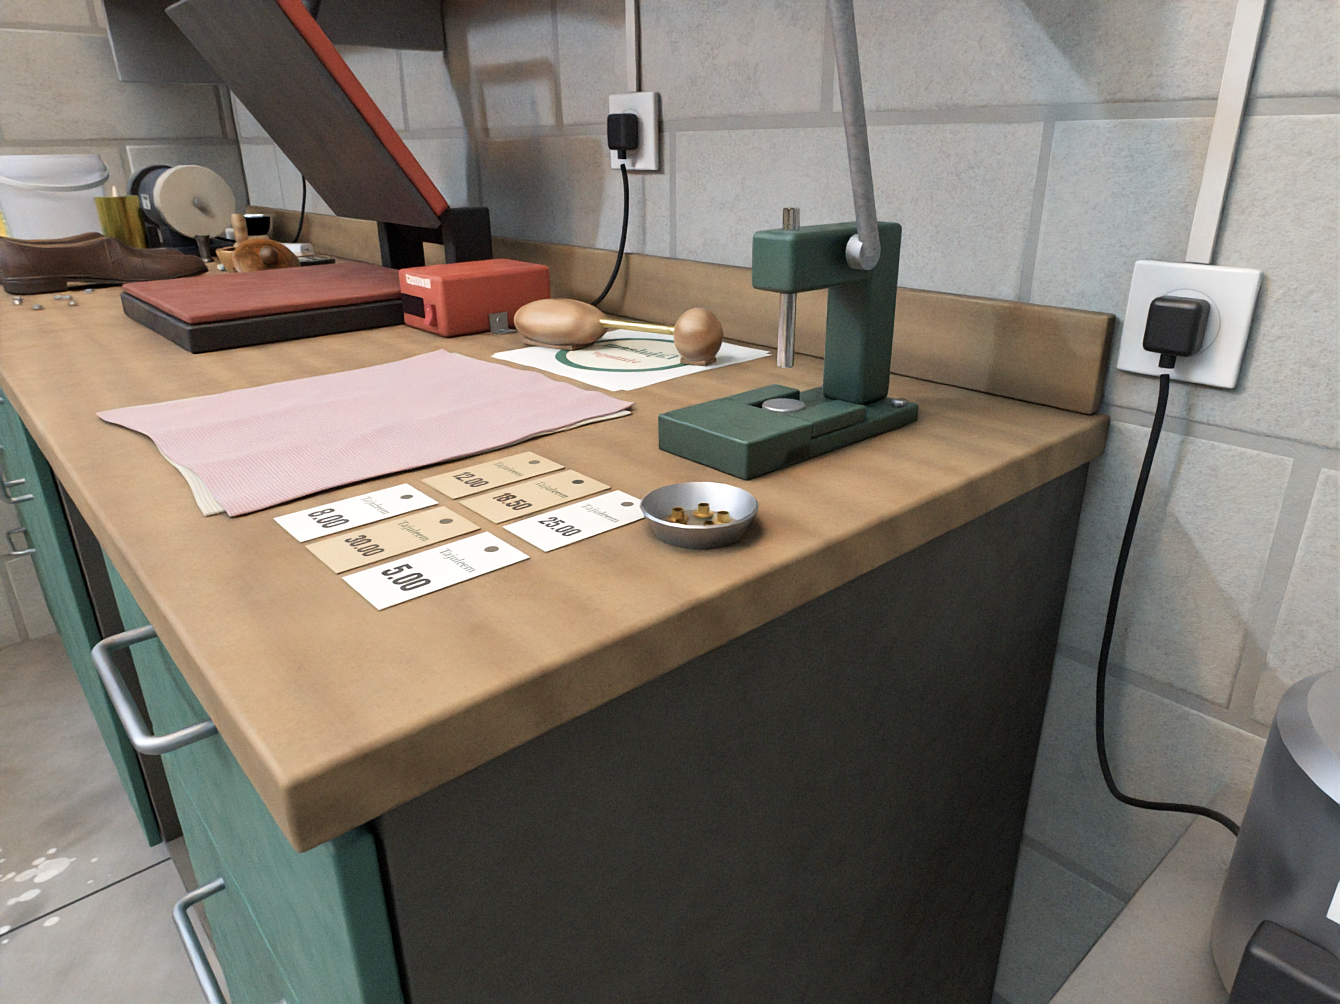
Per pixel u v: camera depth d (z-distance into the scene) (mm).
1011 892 910
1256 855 496
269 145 1967
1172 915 586
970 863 798
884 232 633
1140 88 629
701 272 990
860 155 557
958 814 746
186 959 1281
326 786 316
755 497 545
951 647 646
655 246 1070
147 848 1486
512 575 449
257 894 539
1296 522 626
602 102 1073
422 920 377
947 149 752
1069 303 707
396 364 875
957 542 606
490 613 413
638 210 1077
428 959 386
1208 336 626
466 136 1333
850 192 837
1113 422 706
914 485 561
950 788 719
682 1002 536
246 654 382
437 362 886
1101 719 741
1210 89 597
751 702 495
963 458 608
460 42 1277
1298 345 597
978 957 889
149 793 1341
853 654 555
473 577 446
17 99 1823
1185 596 698
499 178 1292
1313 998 428
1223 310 615
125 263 1422
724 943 550
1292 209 580
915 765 662
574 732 407
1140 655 739
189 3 1034
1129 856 795
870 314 649
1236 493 651
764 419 607
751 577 448
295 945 474
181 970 1264
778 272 588
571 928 446
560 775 409
